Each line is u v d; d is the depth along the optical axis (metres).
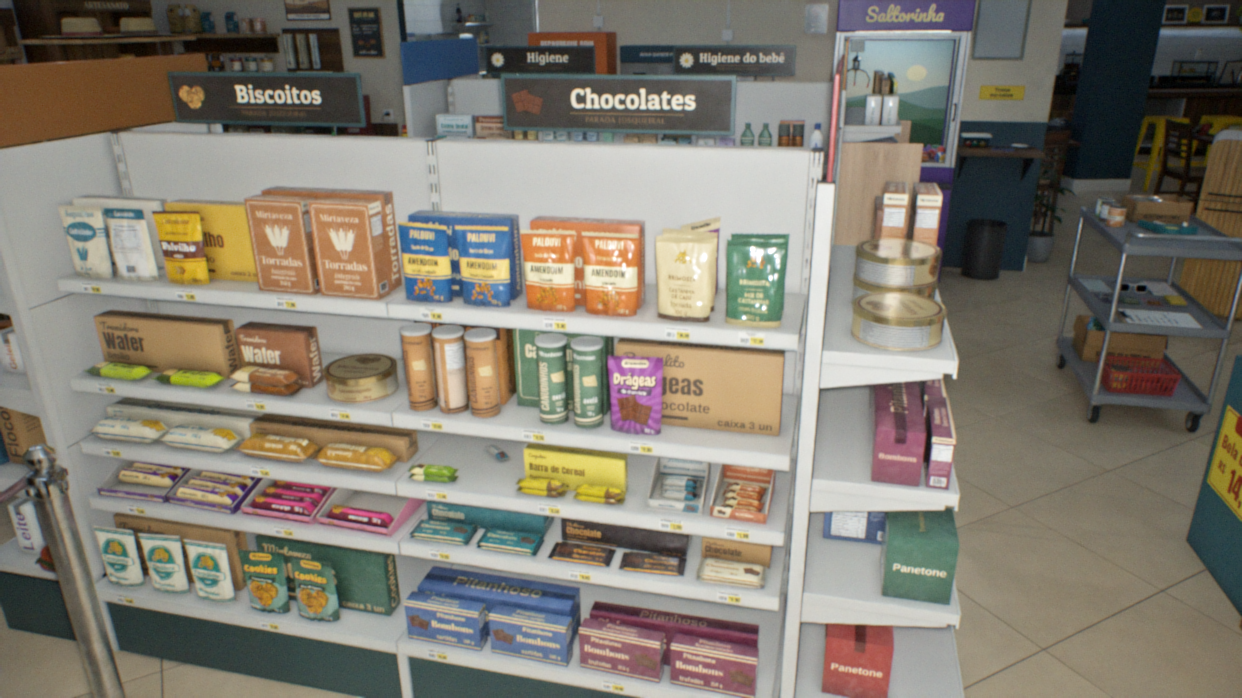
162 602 2.462
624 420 2.028
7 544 2.732
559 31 6.655
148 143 2.459
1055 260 6.726
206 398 2.291
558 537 2.267
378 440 2.299
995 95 6.068
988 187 6.296
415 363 2.114
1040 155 5.796
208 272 2.262
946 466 1.786
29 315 2.277
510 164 2.213
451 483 2.202
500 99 4.486
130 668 2.570
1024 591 2.876
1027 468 3.653
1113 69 8.896
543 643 2.187
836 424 2.099
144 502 2.451
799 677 2.152
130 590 2.505
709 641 2.101
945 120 6.177
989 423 4.058
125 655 2.623
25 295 2.282
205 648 2.526
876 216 2.263
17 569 2.626
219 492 2.405
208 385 2.300
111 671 2.074
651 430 2.024
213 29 7.243
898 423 1.811
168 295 2.249
